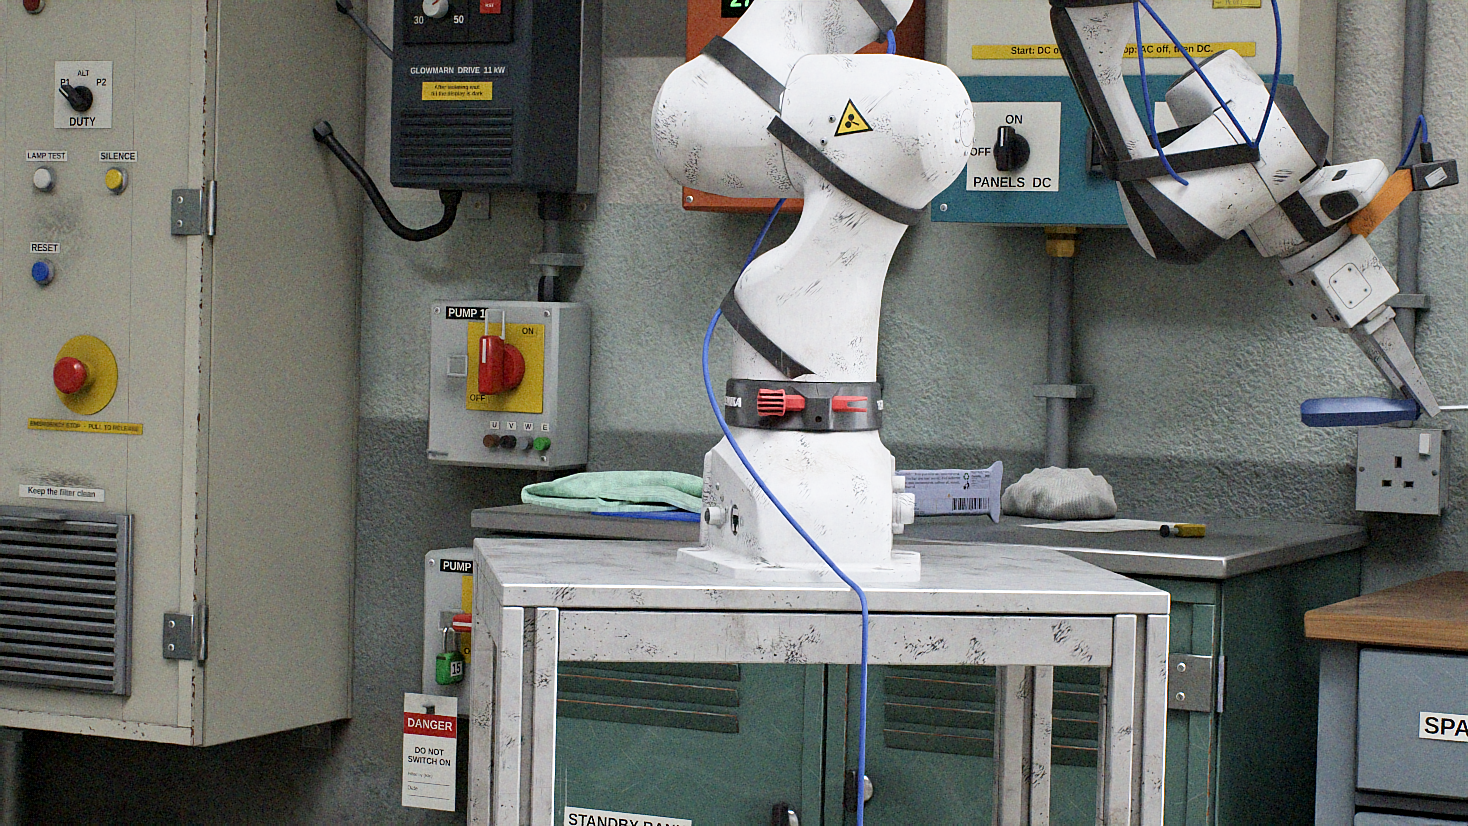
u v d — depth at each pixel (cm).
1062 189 322.8
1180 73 317.5
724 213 358.3
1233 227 272.6
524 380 360.2
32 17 361.2
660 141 243.2
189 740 353.1
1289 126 269.3
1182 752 285.7
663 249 361.8
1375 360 287.2
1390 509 321.2
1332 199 278.1
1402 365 283.8
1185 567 283.9
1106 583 233.6
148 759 395.3
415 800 365.3
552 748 222.3
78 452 359.6
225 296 355.1
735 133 239.4
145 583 355.9
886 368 349.8
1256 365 331.2
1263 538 305.3
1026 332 342.5
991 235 344.0
